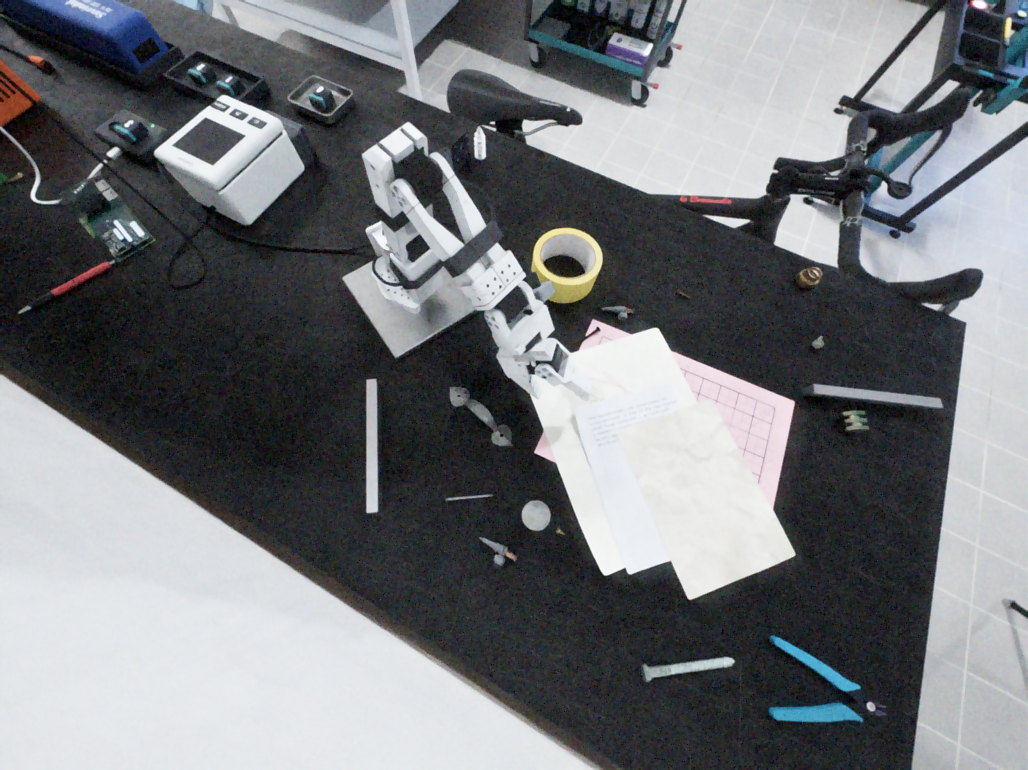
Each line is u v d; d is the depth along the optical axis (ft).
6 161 2.135
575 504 1.549
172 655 0.777
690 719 1.312
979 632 3.999
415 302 1.752
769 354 1.803
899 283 1.992
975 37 4.336
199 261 1.927
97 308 1.823
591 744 1.283
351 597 1.564
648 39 6.605
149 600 0.892
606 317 1.857
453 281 1.853
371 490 1.489
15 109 2.211
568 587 1.446
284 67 2.455
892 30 7.648
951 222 5.936
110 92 2.345
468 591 1.435
